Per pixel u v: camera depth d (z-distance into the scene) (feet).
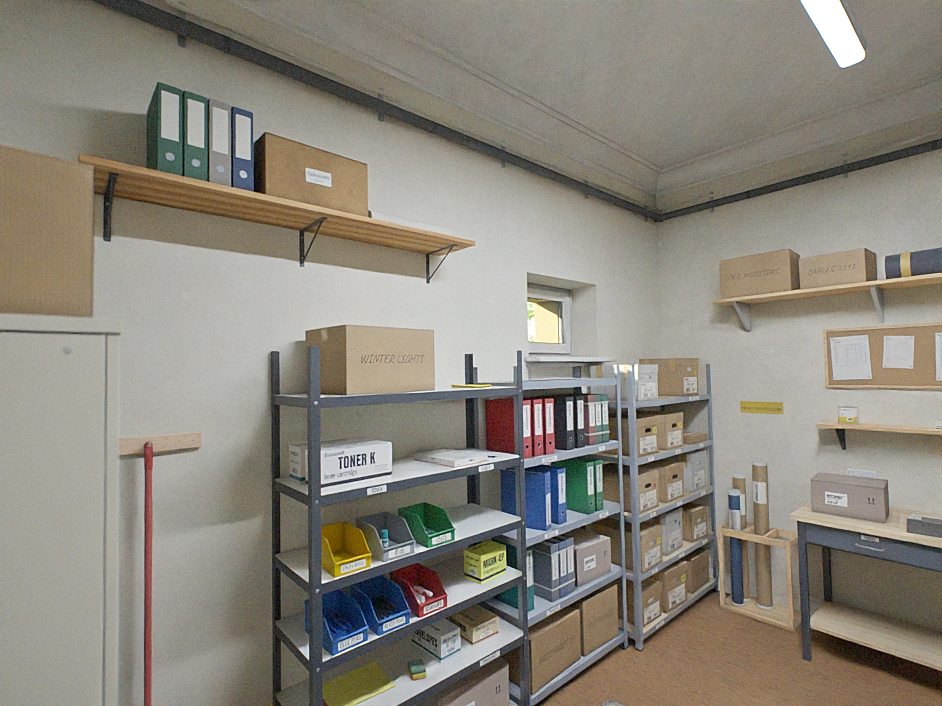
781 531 11.817
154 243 5.922
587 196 11.974
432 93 8.884
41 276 2.783
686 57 8.883
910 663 9.640
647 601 10.700
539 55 8.749
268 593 6.650
